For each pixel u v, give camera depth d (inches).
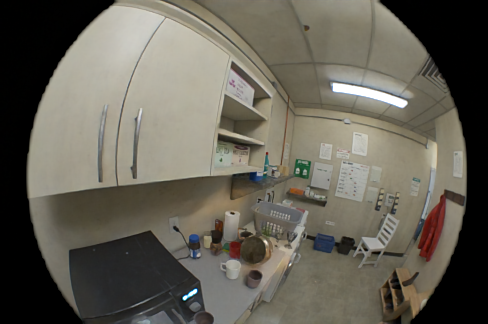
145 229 23.25
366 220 76.25
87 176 6.44
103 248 11.01
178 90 13.04
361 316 21.62
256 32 28.97
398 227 57.85
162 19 5.86
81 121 4.73
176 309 9.83
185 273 13.97
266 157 53.29
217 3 14.40
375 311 19.27
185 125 15.47
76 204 9.49
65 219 6.61
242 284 23.92
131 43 5.29
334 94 61.62
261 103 35.66
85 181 6.27
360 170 78.21
